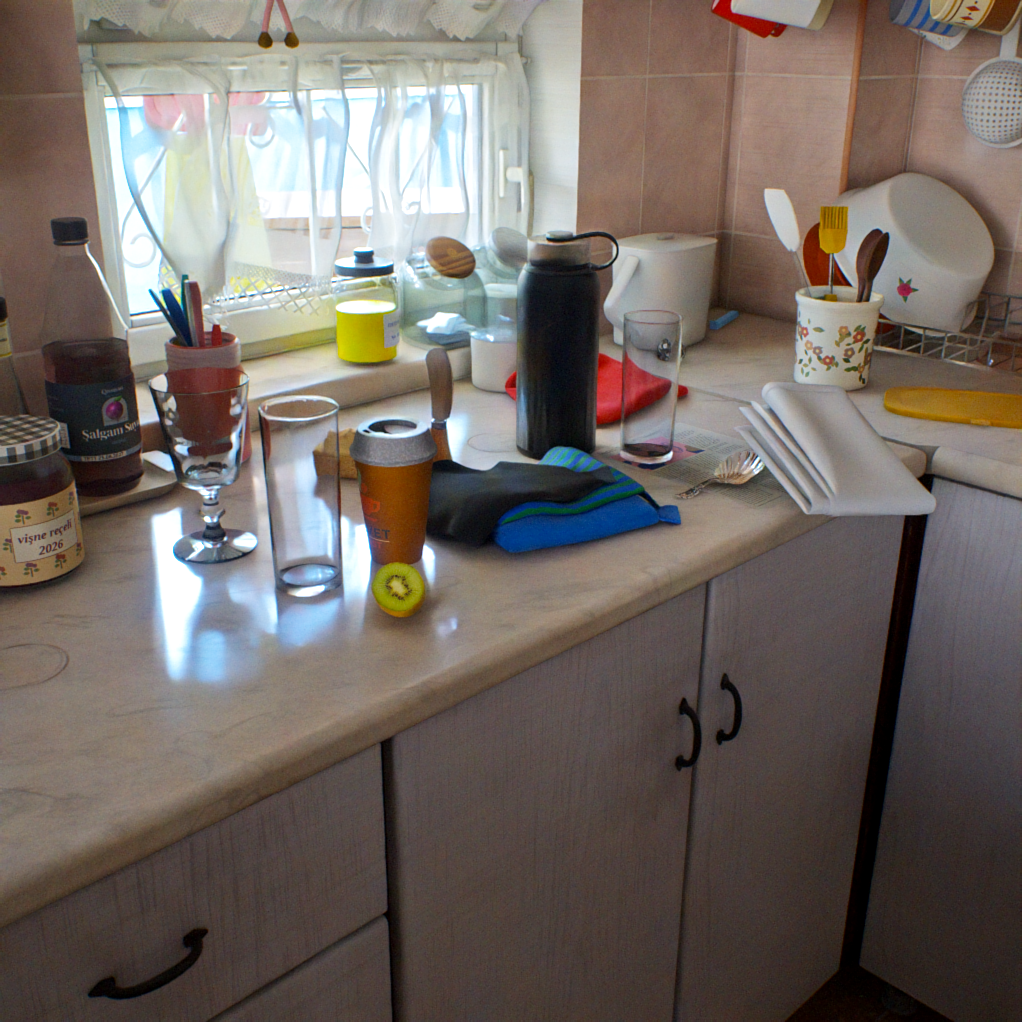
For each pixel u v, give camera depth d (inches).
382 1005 38.60
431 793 37.34
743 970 57.79
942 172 75.17
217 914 32.37
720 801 51.18
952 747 59.08
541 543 42.77
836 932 65.04
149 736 31.74
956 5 55.74
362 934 37.02
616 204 71.00
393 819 36.90
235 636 36.96
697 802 49.80
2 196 45.92
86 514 45.63
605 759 43.85
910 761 61.09
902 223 66.98
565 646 38.51
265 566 41.74
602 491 45.27
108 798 29.19
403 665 35.38
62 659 35.53
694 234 77.14
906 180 69.23
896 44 71.81
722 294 80.63
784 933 60.05
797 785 56.21
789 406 50.61
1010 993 60.46
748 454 50.56
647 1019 52.08
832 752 57.98
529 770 40.69
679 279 68.11
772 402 51.58
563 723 41.32
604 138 68.67
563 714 41.17
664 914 50.47
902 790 61.92
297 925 34.72
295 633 37.17
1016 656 55.31
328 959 36.14
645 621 43.15
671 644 44.84
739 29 74.39
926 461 53.99
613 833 45.71
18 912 26.76
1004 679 56.06
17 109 45.41
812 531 50.20
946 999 63.46
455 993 41.30
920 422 57.73
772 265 77.21
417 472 40.39
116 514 46.03
